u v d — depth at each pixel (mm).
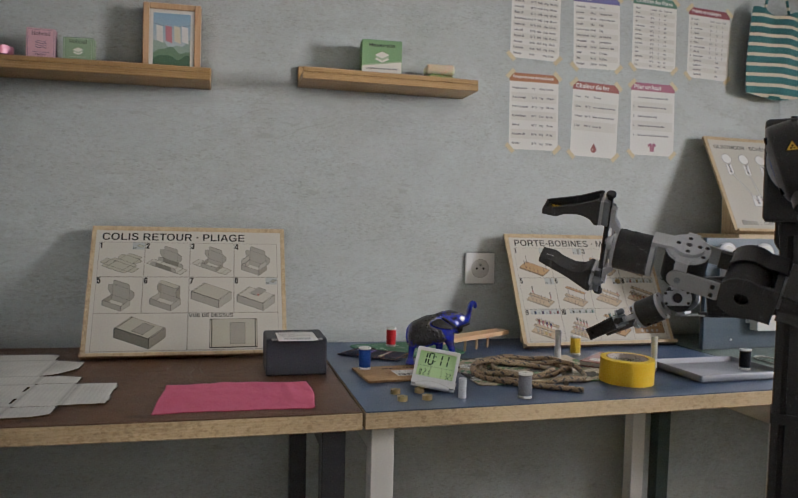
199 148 1659
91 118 1594
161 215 1643
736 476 2104
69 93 1579
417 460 1833
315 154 1731
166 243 1594
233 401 1147
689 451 2055
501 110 1855
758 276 838
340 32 1735
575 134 1914
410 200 1799
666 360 1530
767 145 878
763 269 848
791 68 2024
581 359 1585
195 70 1536
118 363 1423
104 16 1592
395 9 1769
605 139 1939
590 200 925
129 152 1618
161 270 1563
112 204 1613
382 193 1780
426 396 1187
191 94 1649
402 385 1295
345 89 1728
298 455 1656
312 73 1603
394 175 1786
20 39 1548
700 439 2063
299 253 1731
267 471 1732
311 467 1760
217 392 1204
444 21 1804
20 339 1573
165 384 1255
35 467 1592
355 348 1642
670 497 2044
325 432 1132
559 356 1517
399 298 1802
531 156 1882
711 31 2016
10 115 1549
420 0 1785
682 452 2048
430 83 1677
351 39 1743
